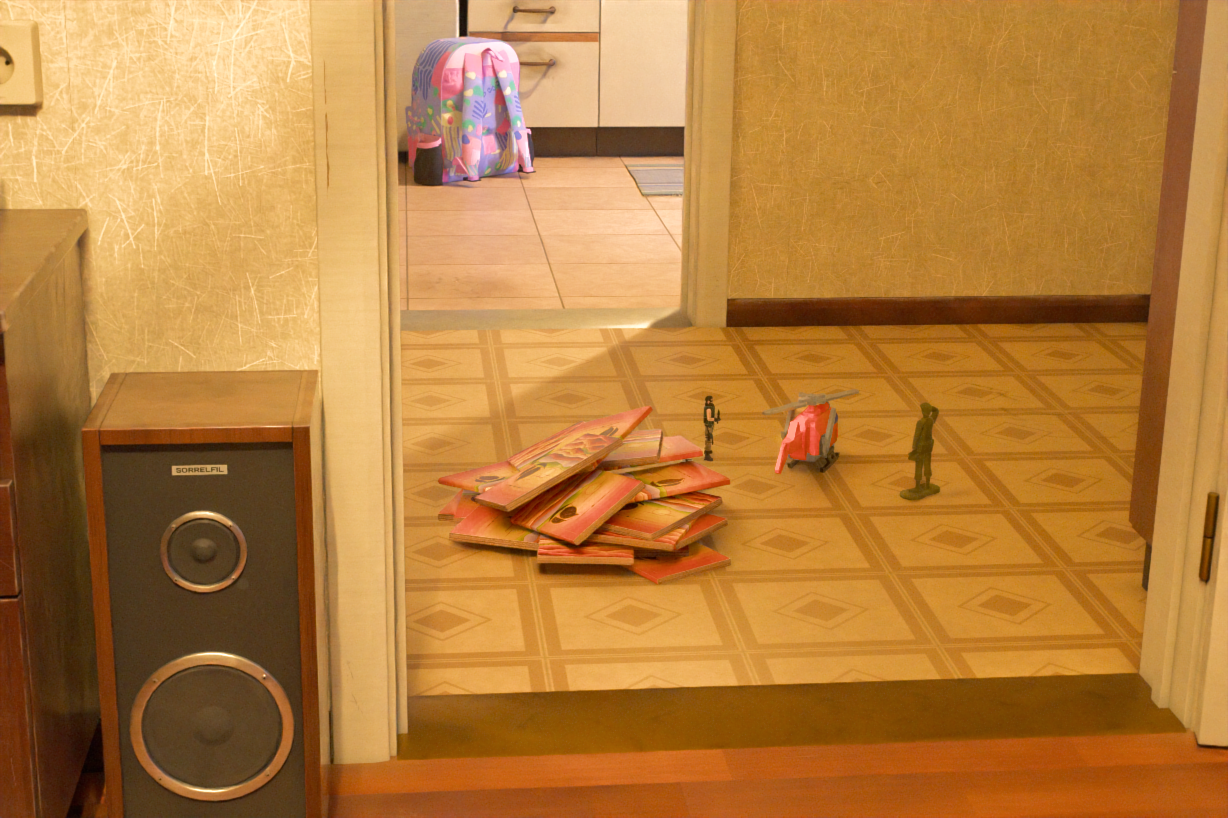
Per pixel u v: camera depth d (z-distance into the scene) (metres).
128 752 1.851
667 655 2.404
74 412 1.869
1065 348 3.868
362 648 2.077
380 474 2.026
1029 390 3.572
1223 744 2.168
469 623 2.491
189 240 1.944
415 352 3.763
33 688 1.647
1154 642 2.311
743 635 2.467
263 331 1.979
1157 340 2.566
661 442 2.923
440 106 5.463
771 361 3.739
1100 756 2.158
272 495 1.792
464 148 5.470
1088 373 3.691
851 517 2.897
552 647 2.422
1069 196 4.001
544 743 2.157
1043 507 2.953
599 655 2.401
